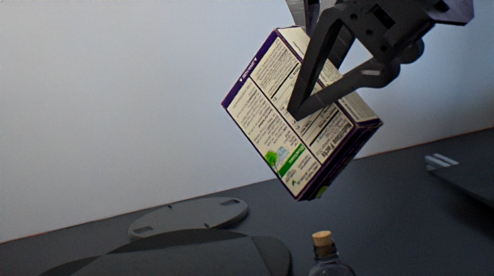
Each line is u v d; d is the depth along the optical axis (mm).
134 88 1340
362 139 522
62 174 1335
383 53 477
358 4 454
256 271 942
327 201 1162
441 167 1144
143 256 1085
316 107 516
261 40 1349
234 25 1347
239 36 1348
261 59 563
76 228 1316
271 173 1349
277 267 930
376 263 901
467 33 1364
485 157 1106
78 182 1336
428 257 885
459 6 505
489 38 1365
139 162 1340
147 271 1024
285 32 556
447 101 1362
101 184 1337
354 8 483
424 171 1201
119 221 1300
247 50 1348
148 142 1341
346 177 1261
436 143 1341
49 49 1334
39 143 1333
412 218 1016
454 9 490
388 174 1227
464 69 1363
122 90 1339
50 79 1334
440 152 1282
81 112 1336
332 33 497
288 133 548
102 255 1129
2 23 1331
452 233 938
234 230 1126
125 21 1340
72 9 1336
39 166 1333
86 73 1337
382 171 1250
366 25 480
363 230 1013
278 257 953
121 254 1114
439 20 447
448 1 495
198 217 1194
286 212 1154
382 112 1357
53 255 1198
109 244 1190
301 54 545
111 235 1233
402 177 1196
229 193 1319
